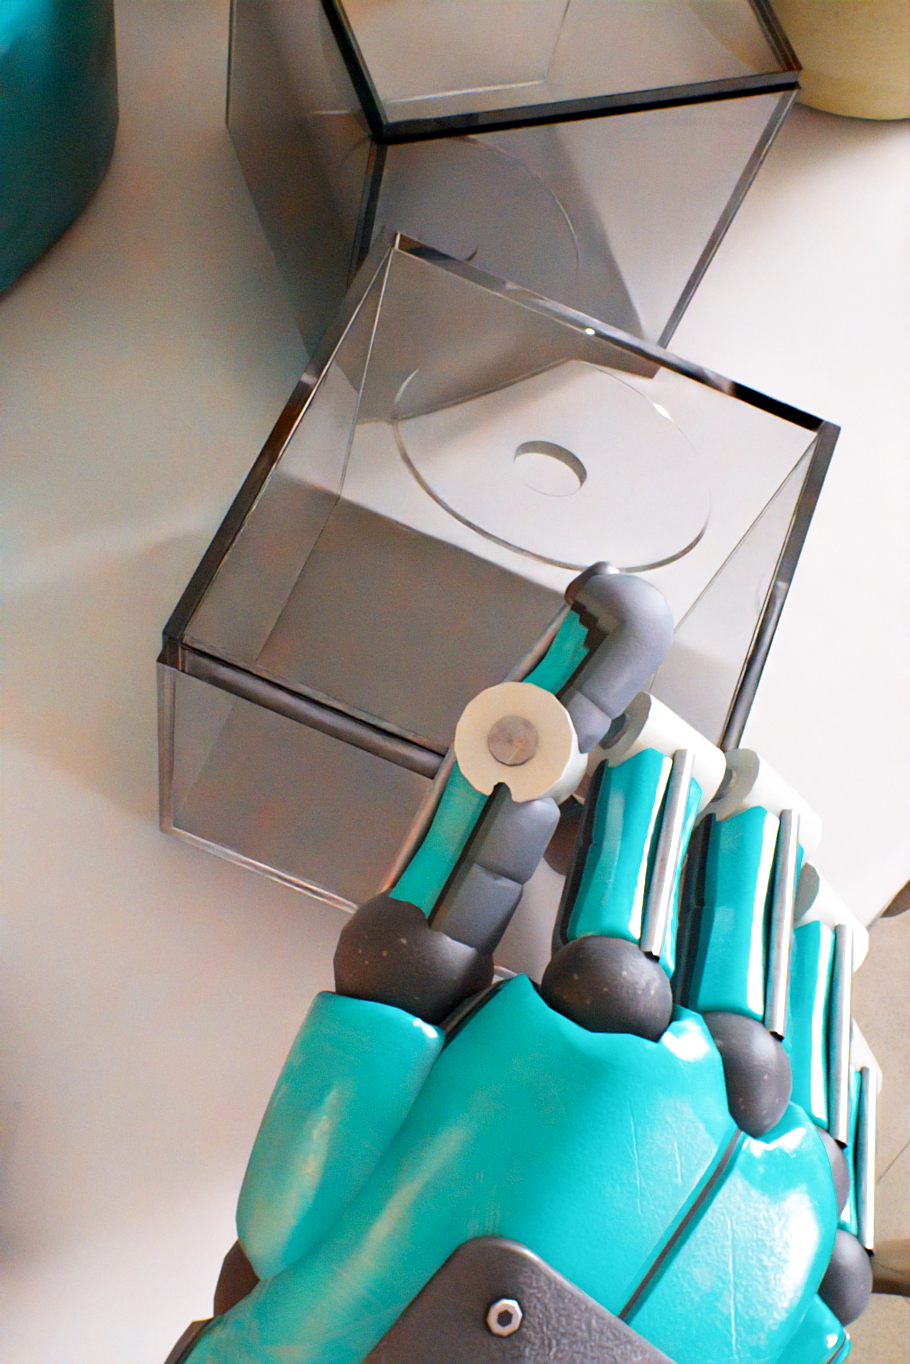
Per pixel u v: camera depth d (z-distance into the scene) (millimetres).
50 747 257
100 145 291
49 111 263
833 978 148
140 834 254
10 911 245
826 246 339
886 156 354
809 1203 127
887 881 279
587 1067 118
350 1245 119
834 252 339
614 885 130
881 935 1342
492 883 131
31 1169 230
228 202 311
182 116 318
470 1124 119
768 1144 125
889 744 290
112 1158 233
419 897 132
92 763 257
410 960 129
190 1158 235
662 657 135
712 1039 126
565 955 126
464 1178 117
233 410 291
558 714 131
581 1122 117
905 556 309
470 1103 119
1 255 277
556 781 130
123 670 265
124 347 292
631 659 133
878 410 323
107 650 266
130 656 266
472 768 132
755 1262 124
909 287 339
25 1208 228
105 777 257
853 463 316
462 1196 117
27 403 283
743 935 136
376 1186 120
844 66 330
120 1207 230
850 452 317
